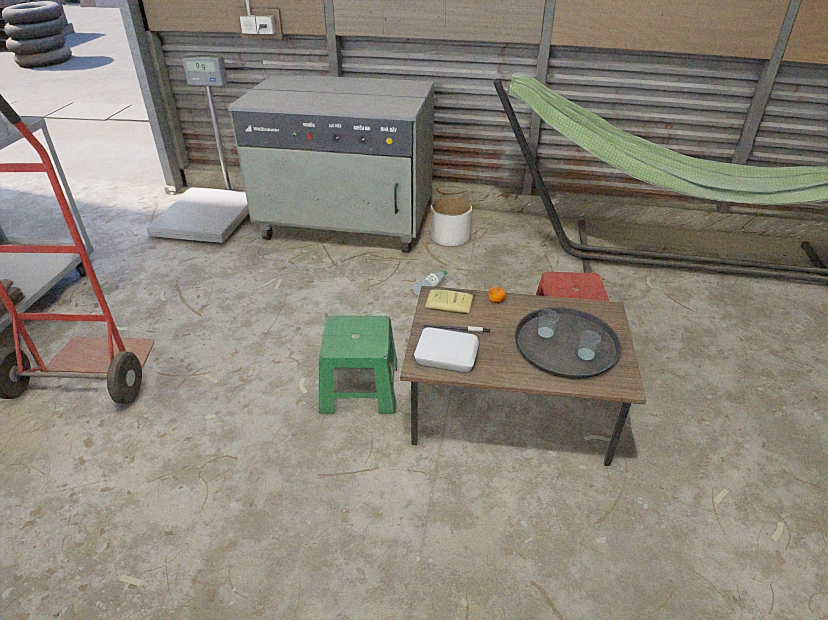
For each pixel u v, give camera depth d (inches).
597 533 68.39
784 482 73.91
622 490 73.25
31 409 83.86
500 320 78.59
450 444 79.32
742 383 88.77
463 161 131.44
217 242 122.67
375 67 122.17
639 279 111.83
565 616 60.51
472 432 81.04
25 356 86.52
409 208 110.36
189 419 82.69
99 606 60.85
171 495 72.39
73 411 83.66
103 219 131.16
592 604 61.52
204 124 137.94
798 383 88.70
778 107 112.90
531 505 71.56
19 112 193.21
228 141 139.68
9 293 95.69
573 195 130.56
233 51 124.99
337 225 115.56
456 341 71.11
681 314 102.91
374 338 81.57
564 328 76.97
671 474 75.17
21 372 84.10
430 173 125.81
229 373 90.42
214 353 94.19
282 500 72.02
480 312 80.00
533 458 77.40
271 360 92.90
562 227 115.99
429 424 82.21
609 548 66.81
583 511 70.83
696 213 125.73
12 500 71.28
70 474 74.69
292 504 71.57
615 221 130.41
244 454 77.75
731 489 73.17
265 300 105.96
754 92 111.15
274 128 105.22
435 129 128.43
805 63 106.51
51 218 131.74
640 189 128.04
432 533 68.48
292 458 77.28
